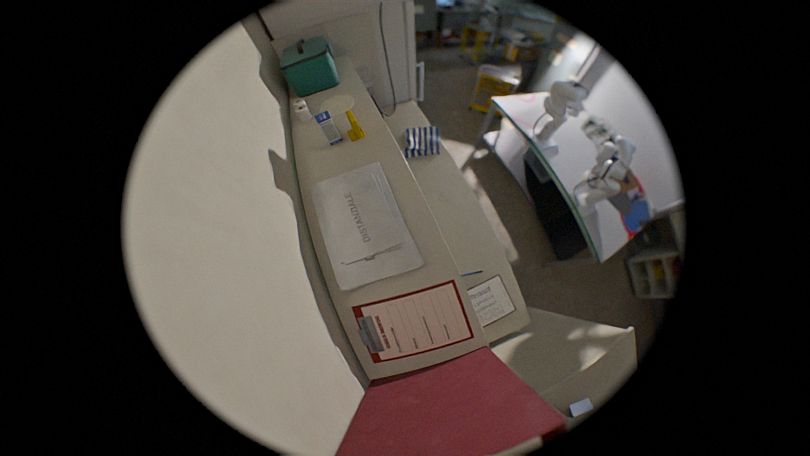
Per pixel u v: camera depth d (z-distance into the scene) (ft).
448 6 6.503
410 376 1.229
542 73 5.911
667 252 3.407
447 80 8.148
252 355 0.544
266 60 1.558
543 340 2.223
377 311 1.457
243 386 0.411
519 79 4.674
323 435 0.533
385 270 1.485
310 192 1.755
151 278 0.296
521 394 0.620
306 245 1.525
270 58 1.695
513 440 0.362
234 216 0.799
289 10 1.342
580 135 4.161
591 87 3.738
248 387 0.426
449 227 3.280
